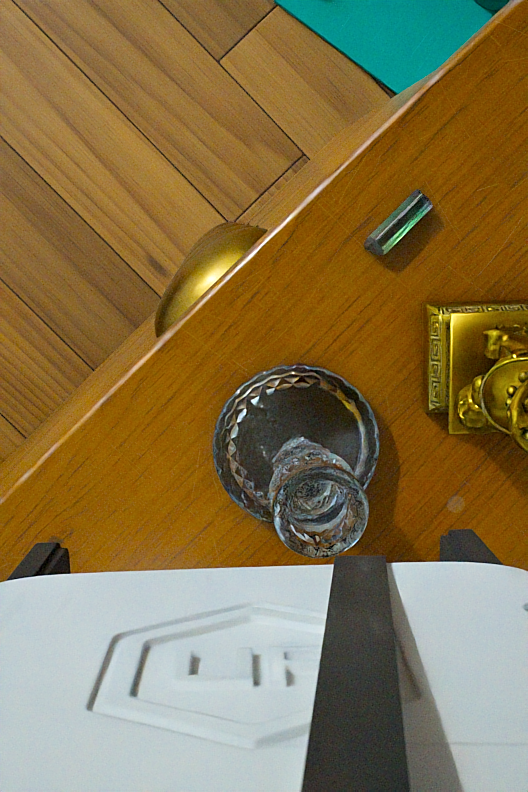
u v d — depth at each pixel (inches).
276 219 27.70
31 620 5.02
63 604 5.24
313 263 15.81
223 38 49.03
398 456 16.62
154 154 50.03
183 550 16.70
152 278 51.40
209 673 4.31
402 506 16.82
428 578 5.53
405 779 2.71
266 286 15.84
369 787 2.66
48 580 5.68
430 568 5.72
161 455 16.31
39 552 7.88
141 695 4.08
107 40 48.61
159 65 49.08
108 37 48.59
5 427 52.51
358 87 50.05
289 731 3.65
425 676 4.14
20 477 16.32
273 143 50.36
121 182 50.21
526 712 3.81
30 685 4.17
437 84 15.34
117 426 16.15
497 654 4.41
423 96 15.37
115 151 49.85
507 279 16.10
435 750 3.47
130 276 51.29
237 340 15.99
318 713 3.26
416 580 5.50
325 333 16.07
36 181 49.87
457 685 4.05
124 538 16.58
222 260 19.28
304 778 2.73
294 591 5.33
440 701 3.89
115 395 16.04
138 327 46.86
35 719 3.82
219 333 15.94
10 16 47.97
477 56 15.29
